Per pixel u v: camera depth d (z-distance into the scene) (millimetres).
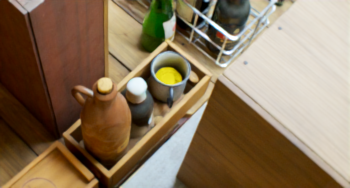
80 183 832
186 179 649
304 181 412
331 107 403
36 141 963
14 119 985
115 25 1100
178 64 984
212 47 1037
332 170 376
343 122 397
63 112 885
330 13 451
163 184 671
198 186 631
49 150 853
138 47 1073
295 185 429
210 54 1069
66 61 756
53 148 855
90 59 820
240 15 928
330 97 408
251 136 435
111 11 1118
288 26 443
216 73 1046
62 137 969
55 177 836
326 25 444
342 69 422
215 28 983
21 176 829
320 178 389
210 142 512
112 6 1125
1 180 922
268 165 445
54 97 811
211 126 485
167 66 1007
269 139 413
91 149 839
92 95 743
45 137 968
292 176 423
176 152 695
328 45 434
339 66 423
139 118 878
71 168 844
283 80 415
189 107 980
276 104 404
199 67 952
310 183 406
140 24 1103
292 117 398
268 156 434
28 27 613
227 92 418
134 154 873
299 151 388
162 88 949
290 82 414
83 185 830
